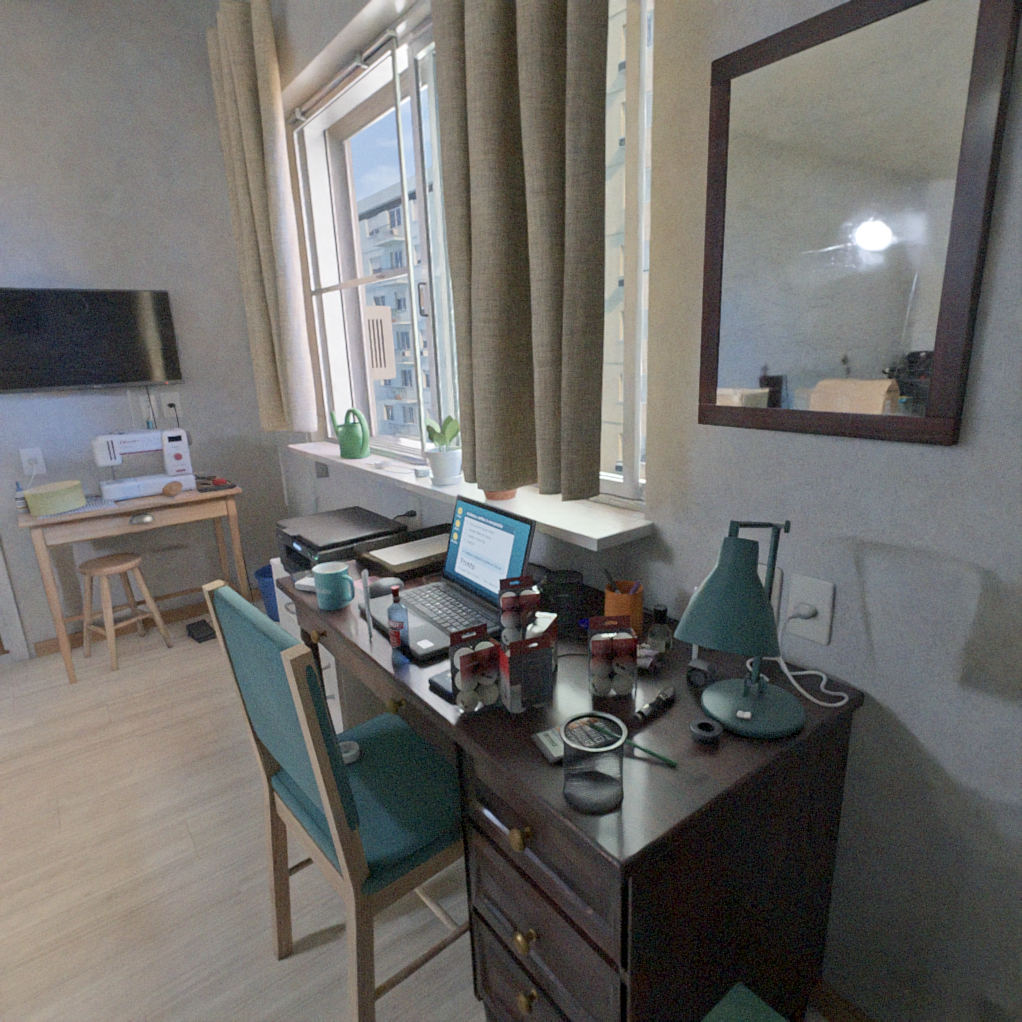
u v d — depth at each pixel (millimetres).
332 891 1641
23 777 2143
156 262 3017
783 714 993
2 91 2587
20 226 2699
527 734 1003
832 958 1267
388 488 2501
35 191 2707
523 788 889
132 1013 1355
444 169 1301
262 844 1808
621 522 1429
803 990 1208
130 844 1828
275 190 2261
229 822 1899
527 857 979
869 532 1051
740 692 1045
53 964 1472
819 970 1241
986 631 943
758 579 808
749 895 988
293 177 2666
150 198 2955
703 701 1047
